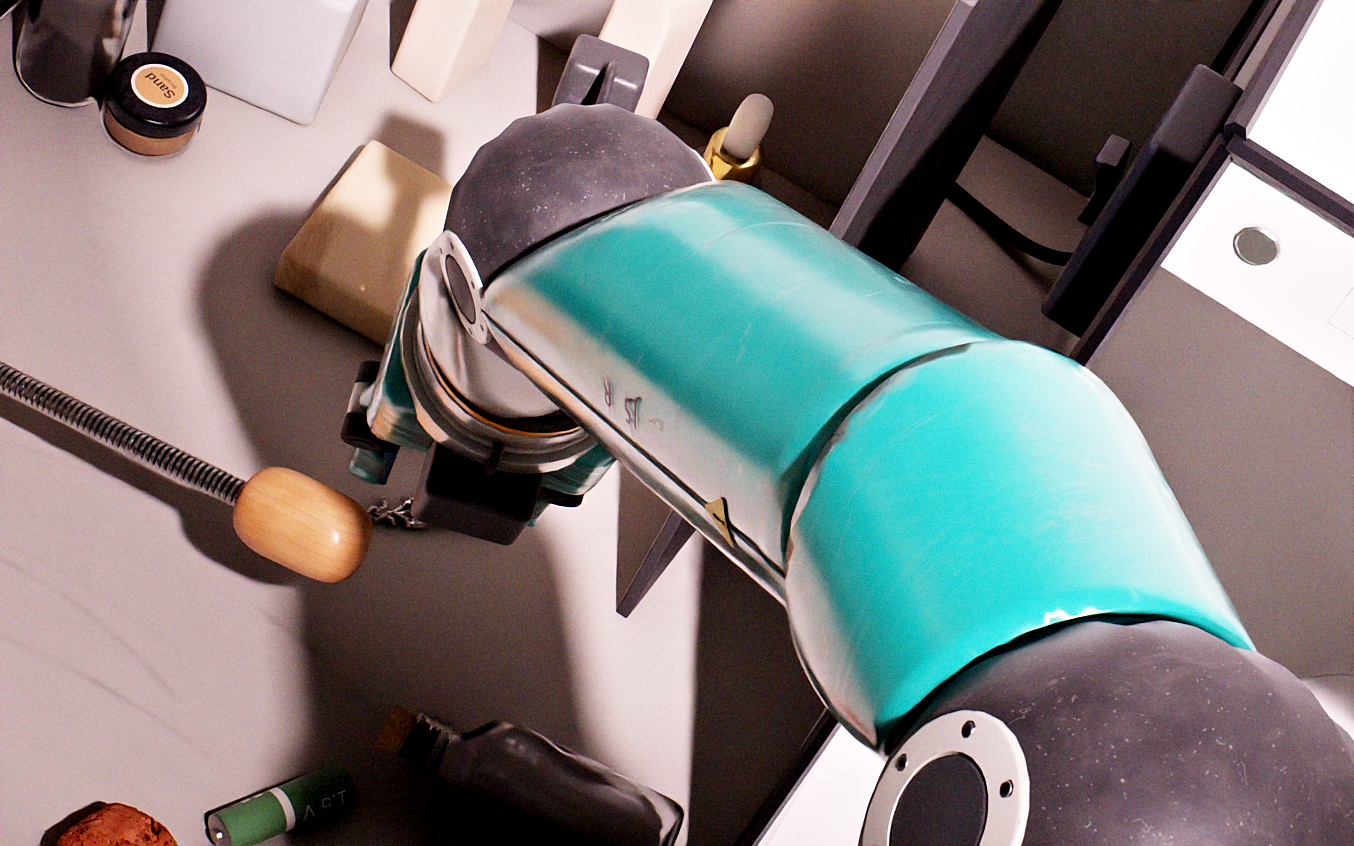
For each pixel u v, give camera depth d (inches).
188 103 41.79
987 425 20.94
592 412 25.21
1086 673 18.49
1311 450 46.50
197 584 37.21
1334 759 18.58
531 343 26.29
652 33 42.32
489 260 27.46
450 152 44.63
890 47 45.09
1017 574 19.66
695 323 23.81
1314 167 27.31
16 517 36.72
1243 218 27.48
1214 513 45.58
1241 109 27.11
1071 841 17.61
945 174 43.49
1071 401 21.46
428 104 45.16
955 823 18.10
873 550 20.39
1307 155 27.40
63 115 41.87
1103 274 29.52
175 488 38.13
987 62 38.15
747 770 38.76
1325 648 44.50
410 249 41.86
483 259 27.50
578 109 28.25
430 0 44.09
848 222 34.36
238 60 42.96
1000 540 19.95
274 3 42.14
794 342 22.80
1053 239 48.87
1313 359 28.04
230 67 43.07
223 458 38.82
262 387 39.95
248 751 35.76
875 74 45.48
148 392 39.06
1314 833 18.01
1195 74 29.55
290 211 42.44
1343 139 27.80
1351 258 27.25
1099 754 17.92
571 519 40.59
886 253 42.35
